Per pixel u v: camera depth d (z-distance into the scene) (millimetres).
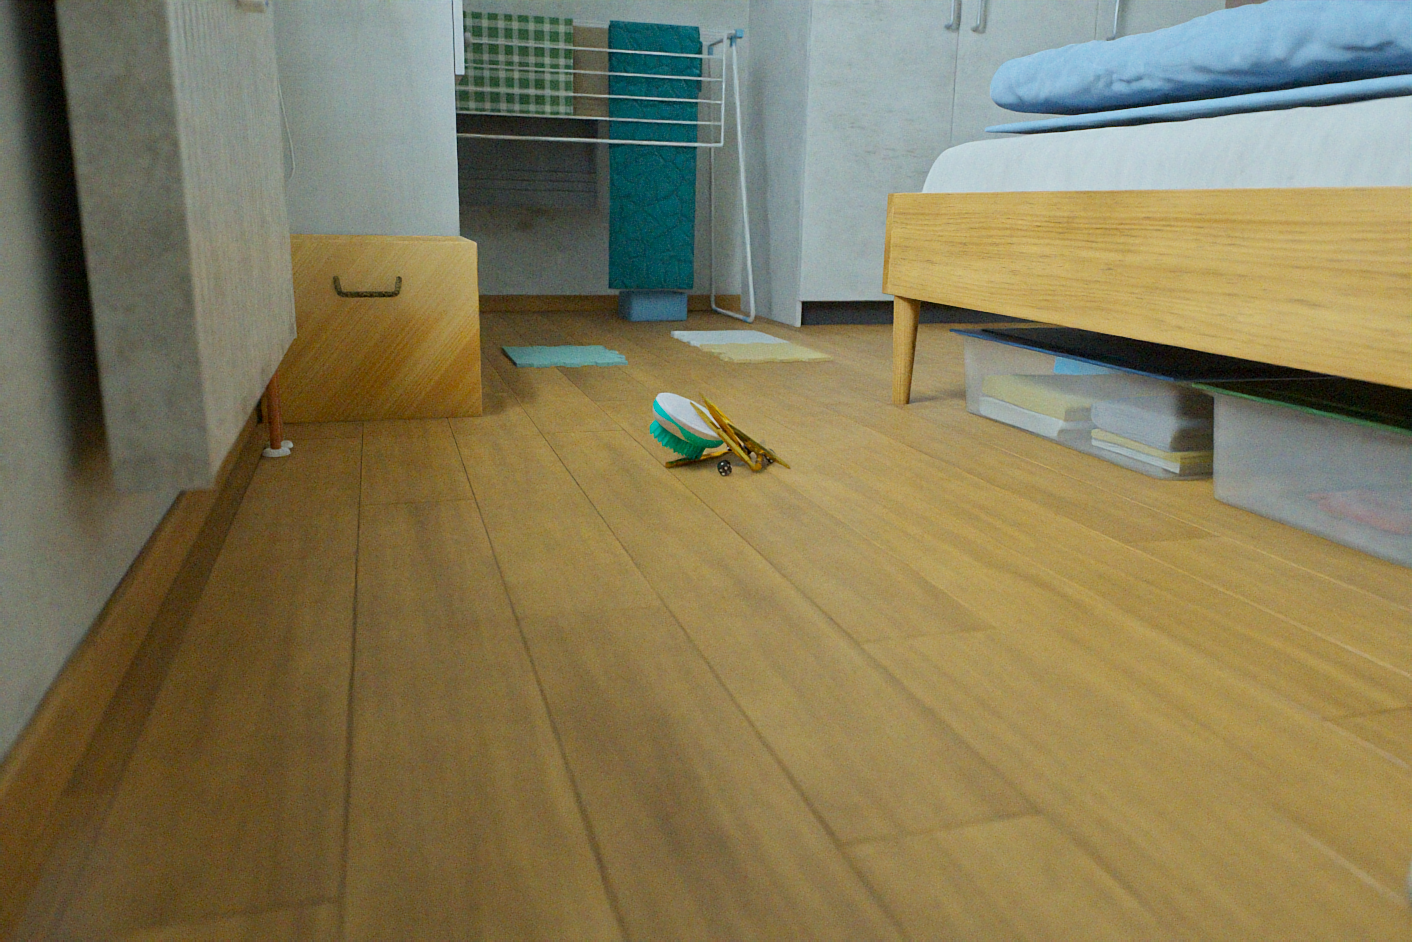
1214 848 633
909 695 825
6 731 604
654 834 635
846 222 3369
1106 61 1609
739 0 3674
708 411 1499
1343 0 1238
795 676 854
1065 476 1531
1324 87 1249
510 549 1152
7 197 652
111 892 571
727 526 1253
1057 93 1744
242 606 975
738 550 1166
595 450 1628
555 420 1847
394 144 2056
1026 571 1119
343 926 548
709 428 1524
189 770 694
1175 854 627
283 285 1437
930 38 3303
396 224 2092
